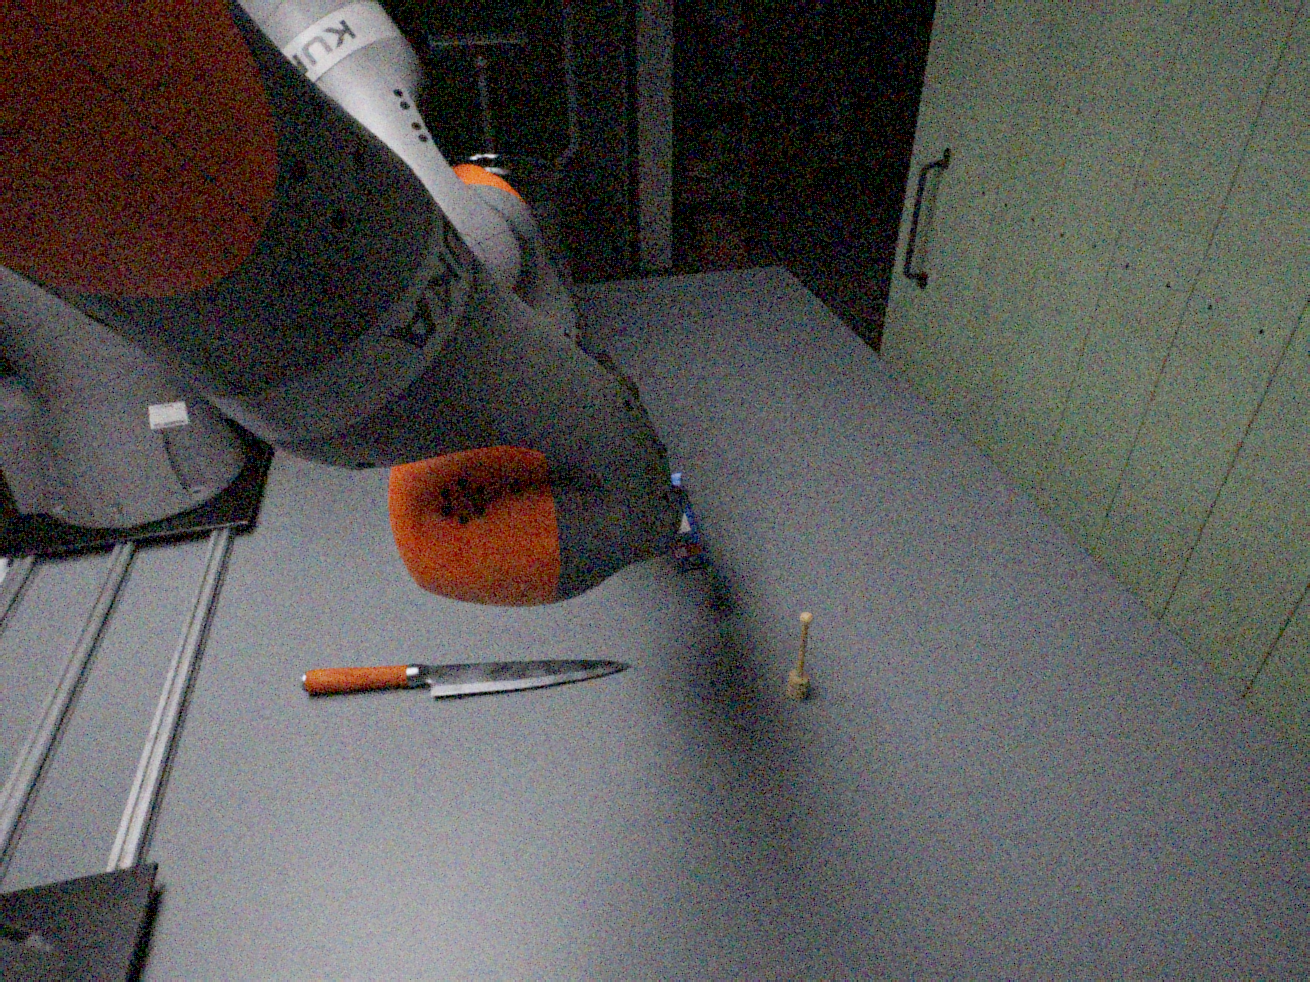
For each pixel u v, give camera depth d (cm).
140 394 100.0
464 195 69.6
